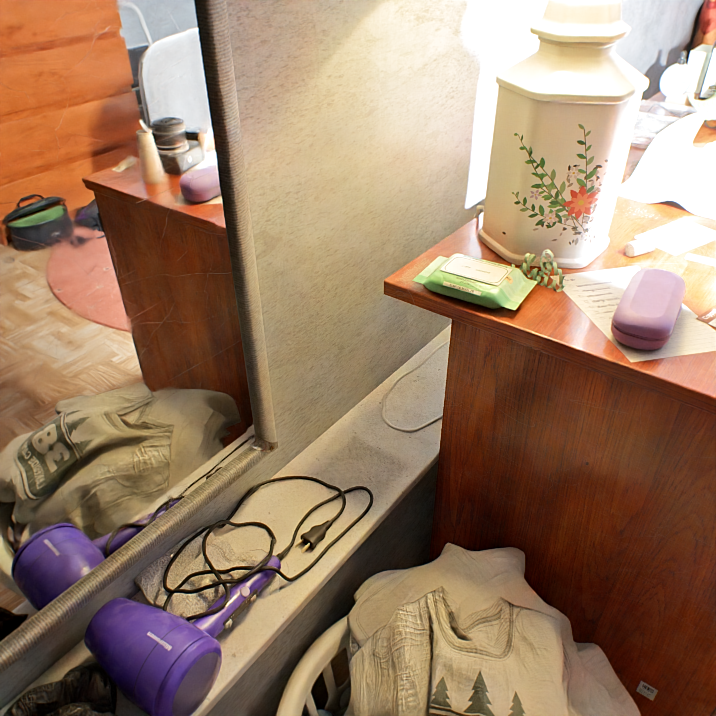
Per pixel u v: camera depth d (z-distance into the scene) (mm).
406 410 1178
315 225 907
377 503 999
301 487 1028
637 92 838
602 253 985
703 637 891
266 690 922
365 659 900
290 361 975
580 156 854
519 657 812
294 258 895
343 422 1153
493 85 1185
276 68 745
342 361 1099
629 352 773
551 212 904
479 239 1028
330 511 987
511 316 841
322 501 994
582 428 846
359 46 847
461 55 1059
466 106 1132
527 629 838
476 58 1101
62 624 784
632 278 842
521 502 983
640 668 998
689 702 968
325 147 864
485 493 1023
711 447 746
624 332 767
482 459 990
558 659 804
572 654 855
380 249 1070
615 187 929
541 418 880
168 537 889
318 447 1101
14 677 752
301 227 883
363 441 1113
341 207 941
